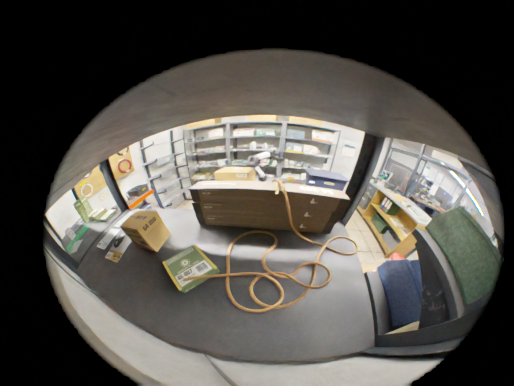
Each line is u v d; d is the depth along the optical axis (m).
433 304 0.097
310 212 0.312
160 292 0.195
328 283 0.250
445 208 2.688
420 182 2.350
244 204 0.303
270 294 0.228
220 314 0.187
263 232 0.350
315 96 0.065
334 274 0.267
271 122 1.669
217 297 0.212
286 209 0.309
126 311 0.131
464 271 0.068
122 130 0.053
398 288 0.239
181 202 2.756
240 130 1.791
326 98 0.065
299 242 0.336
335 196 0.273
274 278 0.255
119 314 0.126
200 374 0.051
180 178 2.323
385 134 0.137
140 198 1.208
